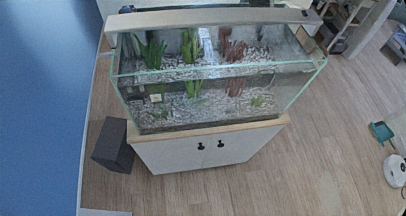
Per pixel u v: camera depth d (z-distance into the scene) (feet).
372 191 4.376
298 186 4.494
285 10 1.667
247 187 4.469
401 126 4.921
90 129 5.087
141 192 4.325
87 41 2.584
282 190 4.442
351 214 4.097
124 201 4.199
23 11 1.248
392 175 4.295
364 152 4.982
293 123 5.419
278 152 4.950
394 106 5.929
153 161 3.354
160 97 1.759
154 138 2.440
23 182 1.136
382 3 4.901
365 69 6.820
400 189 4.320
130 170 4.510
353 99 5.984
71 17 2.113
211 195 4.354
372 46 7.707
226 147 3.246
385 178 4.547
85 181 4.372
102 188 4.317
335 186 4.484
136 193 4.307
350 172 4.675
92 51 2.754
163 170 4.071
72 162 1.879
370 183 4.496
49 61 1.641
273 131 2.905
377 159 4.863
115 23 1.464
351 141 5.163
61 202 1.555
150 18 1.506
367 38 6.029
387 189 4.370
